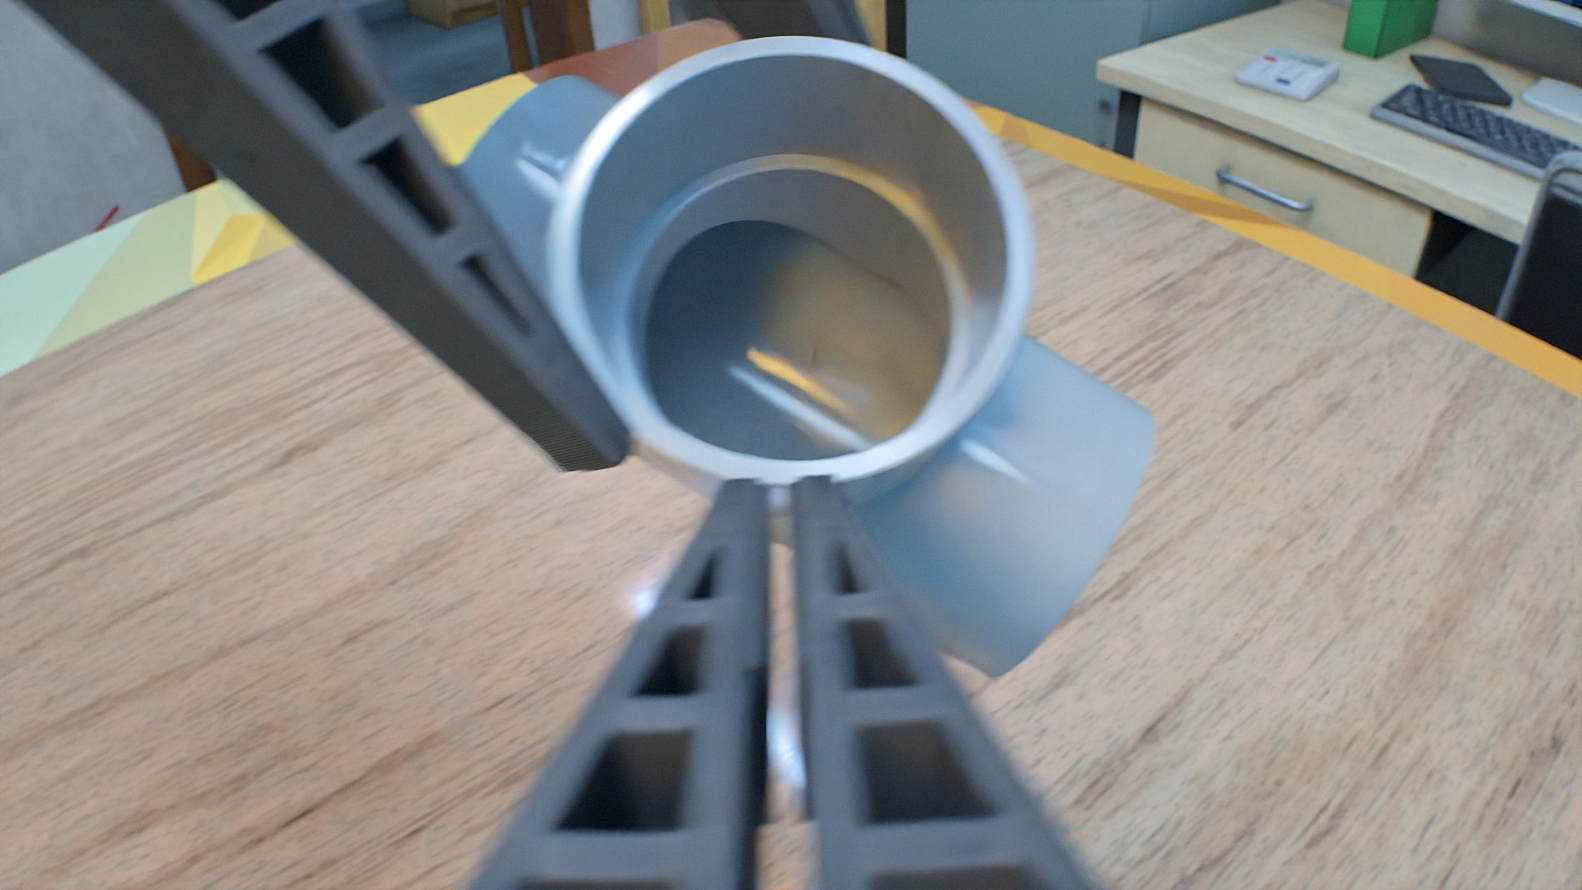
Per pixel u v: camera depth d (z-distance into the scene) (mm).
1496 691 361
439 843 350
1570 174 624
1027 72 1544
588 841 51
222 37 75
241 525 497
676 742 62
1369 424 503
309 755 383
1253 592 419
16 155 1644
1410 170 943
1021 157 787
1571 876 292
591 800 58
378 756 382
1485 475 463
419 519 493
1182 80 1156
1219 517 458
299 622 441
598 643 425
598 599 445
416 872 341
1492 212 877
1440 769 338
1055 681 393
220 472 533
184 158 1868
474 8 4320
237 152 88
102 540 493
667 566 459
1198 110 1129
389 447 541
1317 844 322
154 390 607
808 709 62
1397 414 507
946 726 60
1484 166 954
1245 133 1102
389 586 457
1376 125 1041
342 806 363
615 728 61
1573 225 616
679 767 62
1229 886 315
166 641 434
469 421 555
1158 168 1232
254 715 399
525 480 512
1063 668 398
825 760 57
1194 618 411
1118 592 427
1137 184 747
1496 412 502
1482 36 1281
